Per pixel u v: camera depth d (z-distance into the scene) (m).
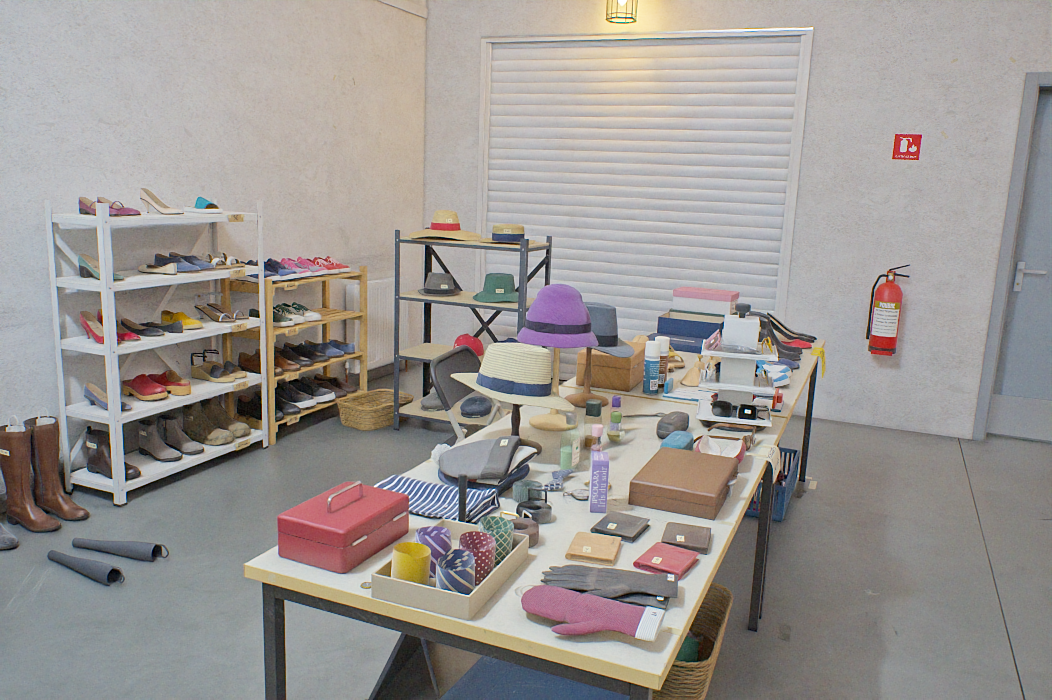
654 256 5.793
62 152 3.593
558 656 1.327
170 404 3.820
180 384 3.911
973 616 2.987
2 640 2.587
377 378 6.056
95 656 2.524
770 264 5.508
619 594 1.465
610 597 1.460
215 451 4.119
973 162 4.921
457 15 6.027
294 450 4.446
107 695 2.342
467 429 3.451
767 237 5.480
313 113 5.084
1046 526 3.840
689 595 1.513
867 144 5.125
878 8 4.980
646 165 5.708
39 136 3.489
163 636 2.646
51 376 3.666
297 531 1.562
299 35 4.890
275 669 1.604
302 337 5.231
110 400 3.533
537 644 1.338
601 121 5.777
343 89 5.327
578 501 1.935
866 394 5.371
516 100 5.994
